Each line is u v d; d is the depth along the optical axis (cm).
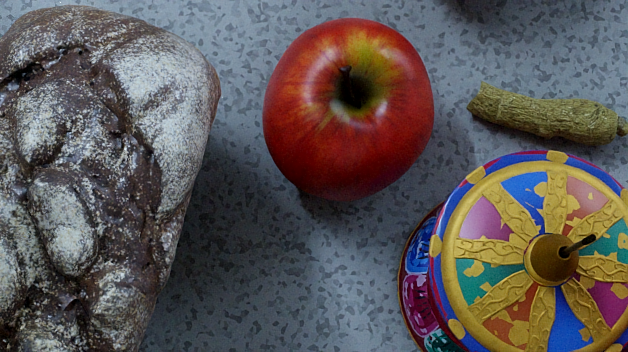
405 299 58.3
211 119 52.1
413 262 58.2
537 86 60.9
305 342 58.3
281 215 59.1
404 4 61.0
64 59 50.6
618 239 51.3
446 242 51.1
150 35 51.0
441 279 51.1
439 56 60.8
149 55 50.2
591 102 59.5
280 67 55.6
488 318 50.5
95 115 49.5
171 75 50.1
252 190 59.2
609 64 61.3
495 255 50.6
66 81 49.7
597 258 50.8
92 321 47.9
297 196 59.3
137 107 49.2
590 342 50.7
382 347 58.5
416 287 57.9
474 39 61.0
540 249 49.4
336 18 60.7
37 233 48.6
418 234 58.7
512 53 61.0
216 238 58.8
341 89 54.3
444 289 51.1
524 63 61.0
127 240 48.8
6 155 49.3
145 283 49.1
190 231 58.7
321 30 55.2
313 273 58.8
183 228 58.7
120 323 48.2
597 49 61.3
